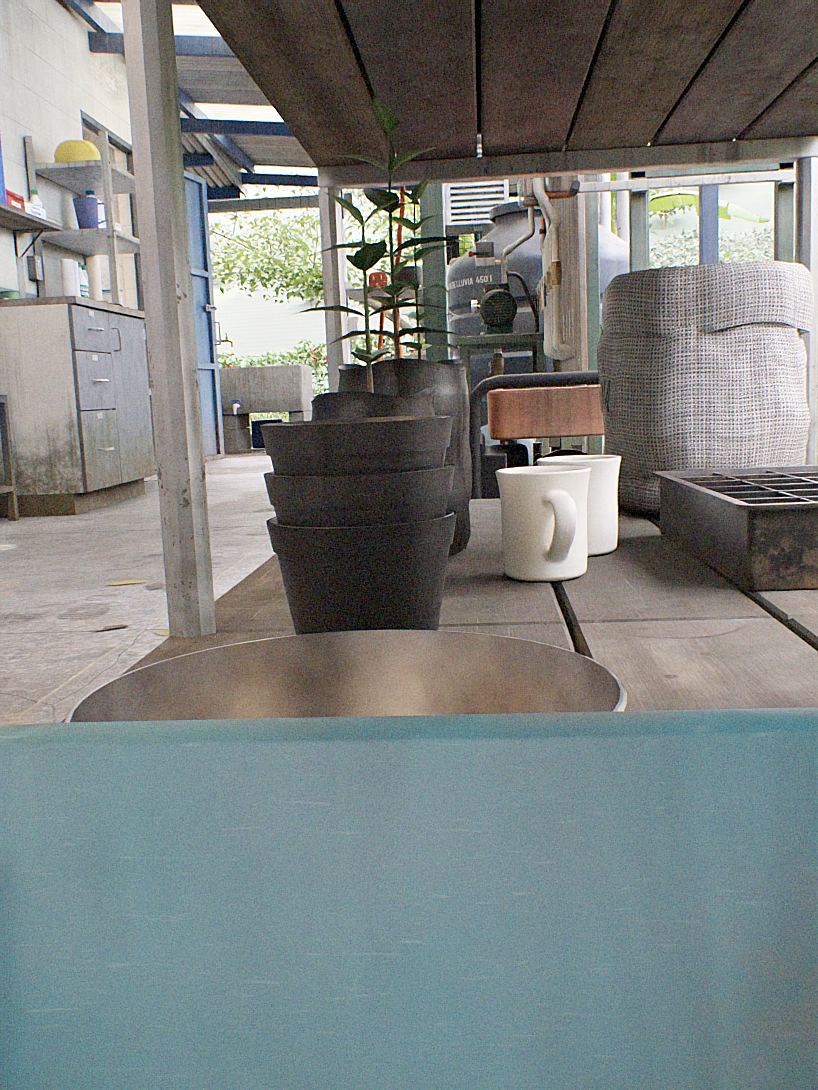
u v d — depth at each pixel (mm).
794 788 203
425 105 1272
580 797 206
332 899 210
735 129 1465
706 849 204
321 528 582
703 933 205
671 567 971
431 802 209
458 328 4410
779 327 1269
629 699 569
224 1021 212
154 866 213
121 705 434
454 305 4431
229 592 944
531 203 3690
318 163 1560
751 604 796
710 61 1154
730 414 1262
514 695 474
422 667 497
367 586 589
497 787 207
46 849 215
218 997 213
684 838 205
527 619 779
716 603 805
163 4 716
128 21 714
